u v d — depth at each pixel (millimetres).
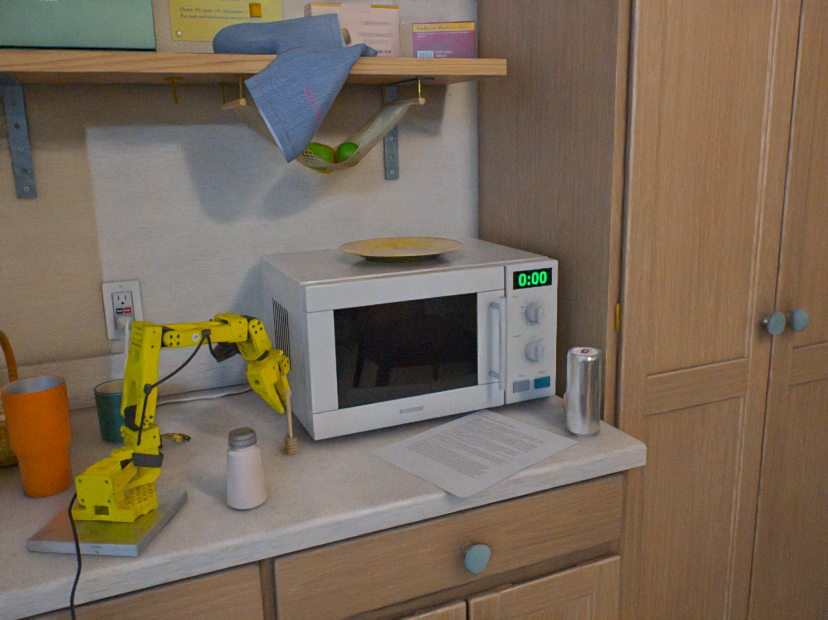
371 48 1317
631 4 1210
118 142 1394
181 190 1456
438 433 1280
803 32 1344
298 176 1543
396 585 1098
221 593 988
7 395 1043
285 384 1206
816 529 1663
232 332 1092
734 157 1348
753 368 1467
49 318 1407
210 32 1418
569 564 1255
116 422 1263
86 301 1427
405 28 1572
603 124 1270
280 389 1210
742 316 1437
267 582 1034
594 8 1258
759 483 1550
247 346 1144
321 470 1152
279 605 1028
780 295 1456
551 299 1363
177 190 1453
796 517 1626
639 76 1220
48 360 1421
